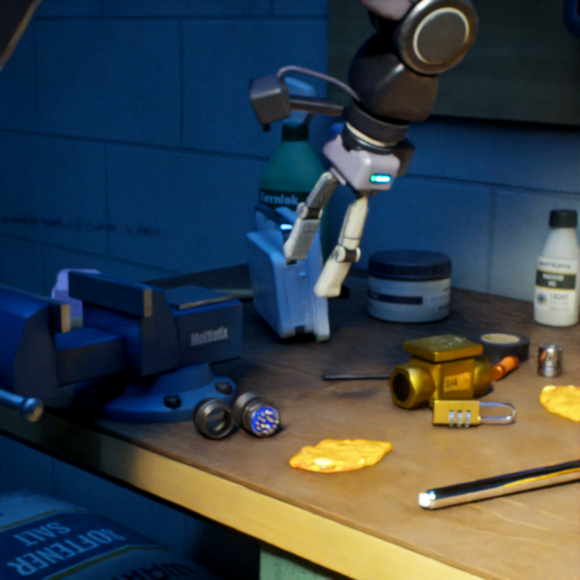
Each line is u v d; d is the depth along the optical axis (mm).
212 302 1121
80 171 2187
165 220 2041
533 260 1532
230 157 1897
